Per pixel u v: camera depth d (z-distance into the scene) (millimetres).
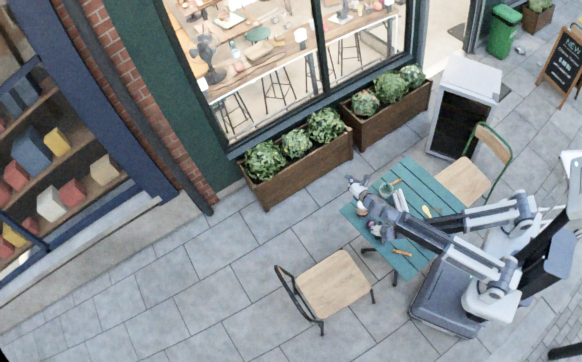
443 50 3793
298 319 2190
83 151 2382
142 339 2151
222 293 2378
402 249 1704
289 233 2634
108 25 1397
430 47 3854
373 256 2413
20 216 2231
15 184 1712
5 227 1881
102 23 1366
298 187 2800
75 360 1973
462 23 4133
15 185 1716
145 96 1830
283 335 2125
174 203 2556
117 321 2254
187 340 2145
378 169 2883
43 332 2128
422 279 2231
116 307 2339
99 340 2129
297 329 2143
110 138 1802
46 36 1154
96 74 1529
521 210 1153
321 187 2857
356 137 2946
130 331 2196
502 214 1194
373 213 1273
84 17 1208
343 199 2755
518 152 2741
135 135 1960
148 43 1620
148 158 2090
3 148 1784
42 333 2119
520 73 3398
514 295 1089
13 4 908
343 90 2878
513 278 994
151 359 2038
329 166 2857
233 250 2600
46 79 1674
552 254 960
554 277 918
